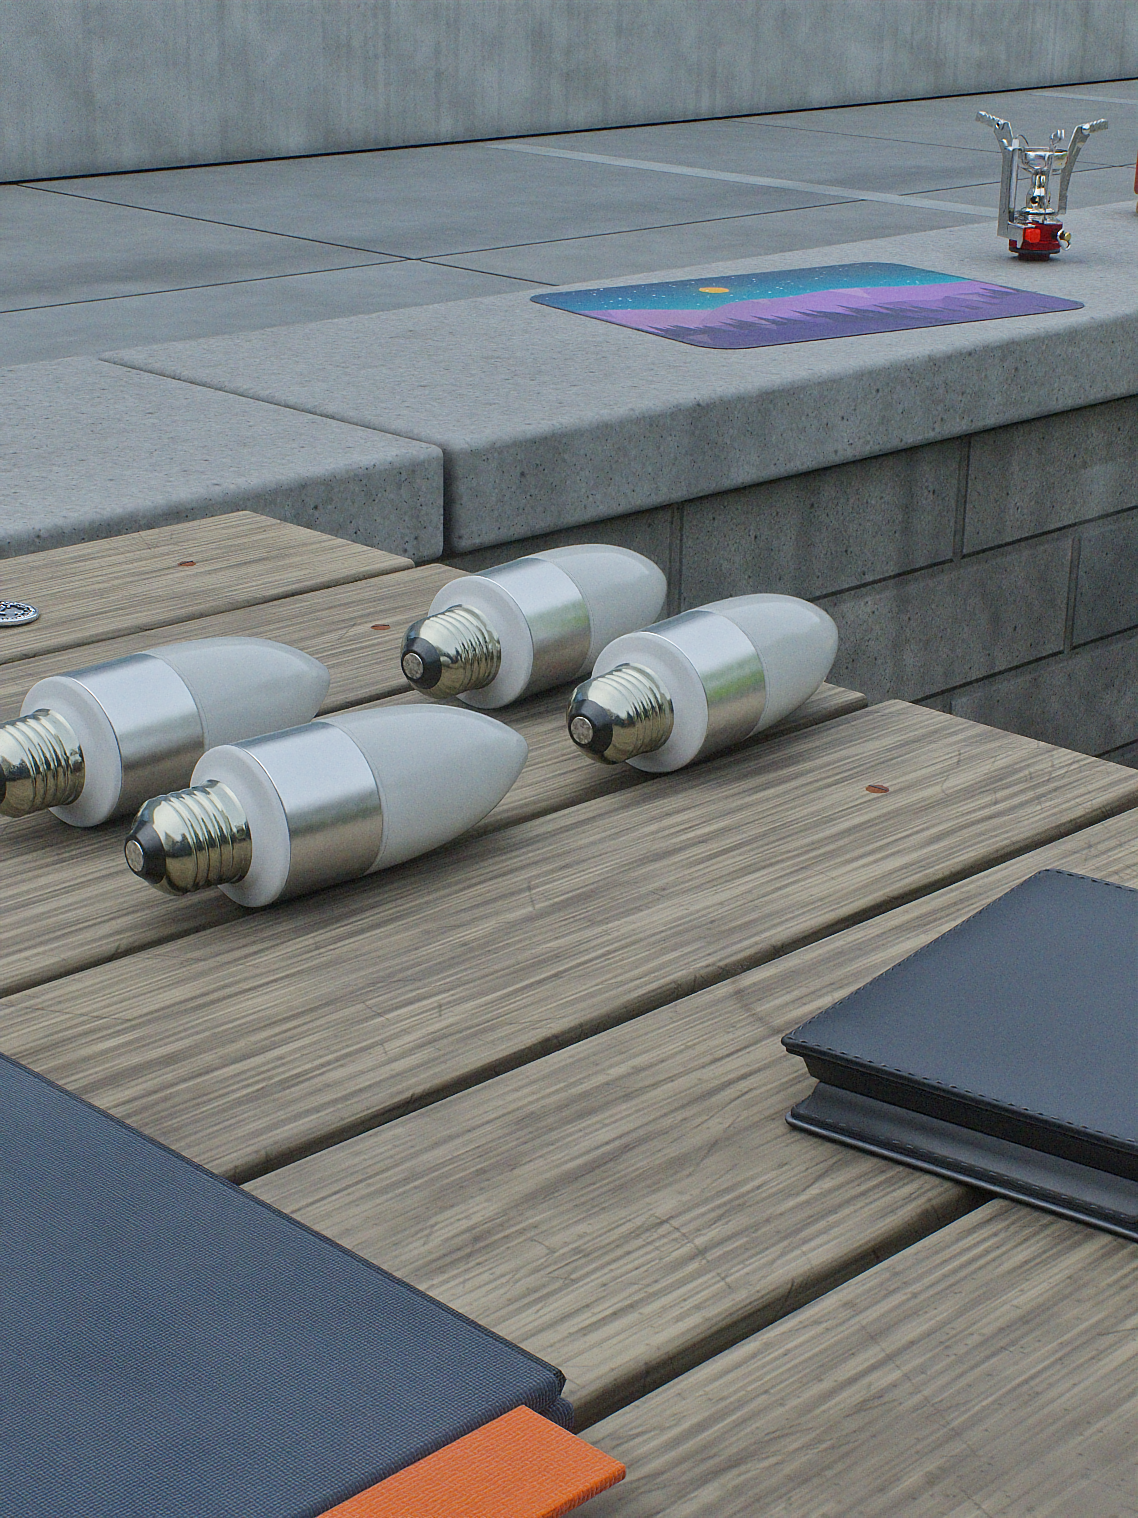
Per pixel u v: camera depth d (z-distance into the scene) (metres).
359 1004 0.634
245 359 1.409
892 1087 0.563
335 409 1.296
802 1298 0.522
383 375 1.376
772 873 0.718
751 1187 0.552
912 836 0.747
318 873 0.682
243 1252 0.485
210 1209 0.499
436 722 0.710
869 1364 0.490
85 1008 0.629
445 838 0.713
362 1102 0.586
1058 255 1.806
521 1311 0.505
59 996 0.635
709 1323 0.503
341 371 1.384
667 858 0.727
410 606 0.956
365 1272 0.479
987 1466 0.460
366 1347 0.455
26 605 0.939
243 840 0.671
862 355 1.453
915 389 1.470
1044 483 1.620
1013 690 1.654
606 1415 0.485
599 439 1.297
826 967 0.660
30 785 0.711
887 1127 0.566
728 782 0.786
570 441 1.283
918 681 1.578
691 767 0.798
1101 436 1.652
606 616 0.856
